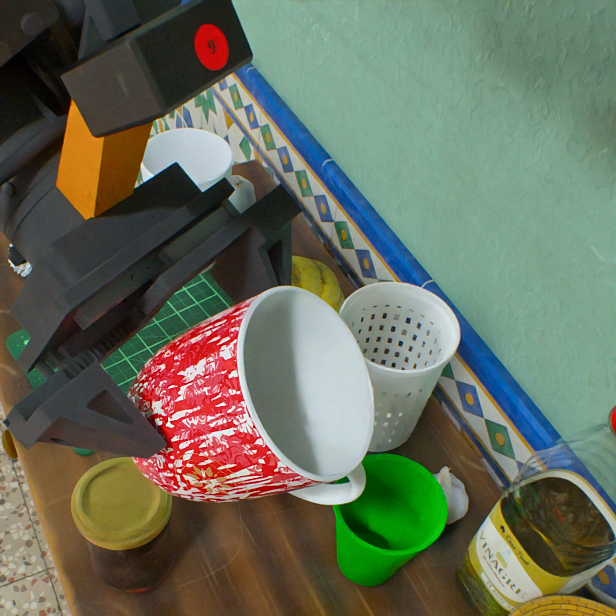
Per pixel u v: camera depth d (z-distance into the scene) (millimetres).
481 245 598
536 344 575
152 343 746
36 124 288
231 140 1033
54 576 1561
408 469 553
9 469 1708
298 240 840
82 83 219
